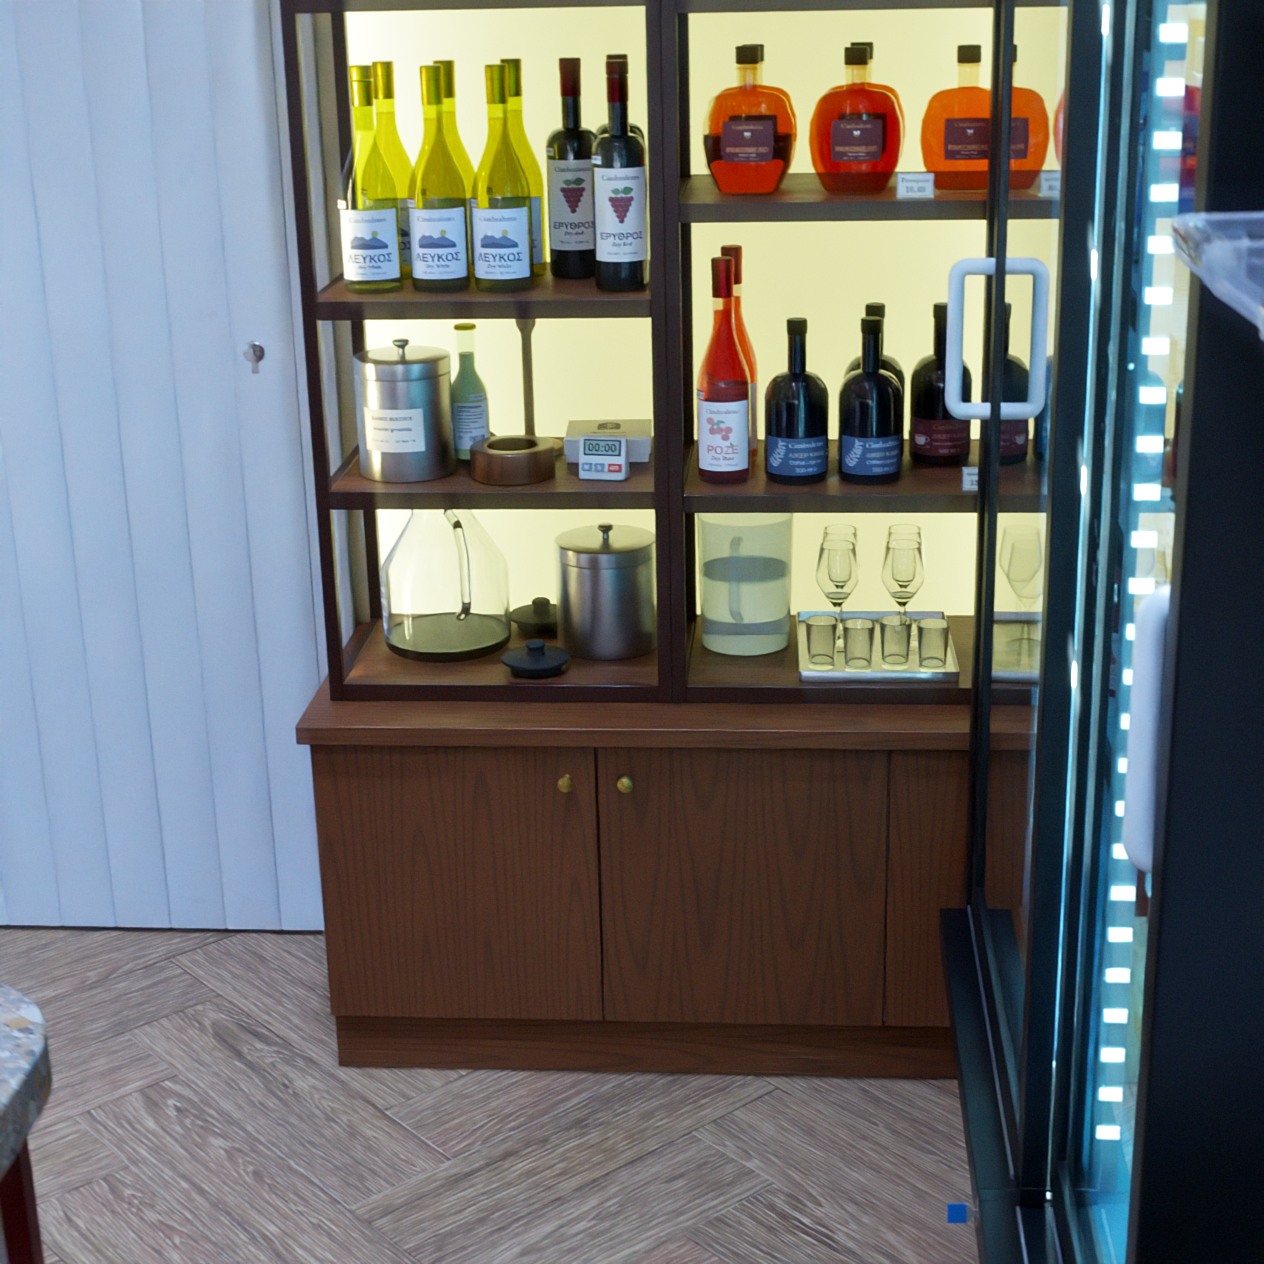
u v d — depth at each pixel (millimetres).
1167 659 1304
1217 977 1341
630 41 3001
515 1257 2698
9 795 3516
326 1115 3027
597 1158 2908
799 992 3022
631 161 2795
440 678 3028
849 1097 3042
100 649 3417
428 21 3014
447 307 2823
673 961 3022
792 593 3253
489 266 2847
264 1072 3143
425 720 2942
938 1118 2984
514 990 3057
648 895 2990
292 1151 2941
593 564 3035
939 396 2965
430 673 3049
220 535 3336
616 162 2792
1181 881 1322
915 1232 2729
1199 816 1306
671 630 2948
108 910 3573
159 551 3353
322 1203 2820
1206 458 1232
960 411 2612
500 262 2841
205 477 3306
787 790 2921
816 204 2740
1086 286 1896
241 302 3210
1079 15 1821
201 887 3545
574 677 3019
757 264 3091
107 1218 2797
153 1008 3335
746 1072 3106
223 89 3106
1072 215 1877
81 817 3519
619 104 2789
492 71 2785
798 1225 2749
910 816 2919
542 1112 3022
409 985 3068
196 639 3398
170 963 3478
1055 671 2018
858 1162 2884
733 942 3004
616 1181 2854
